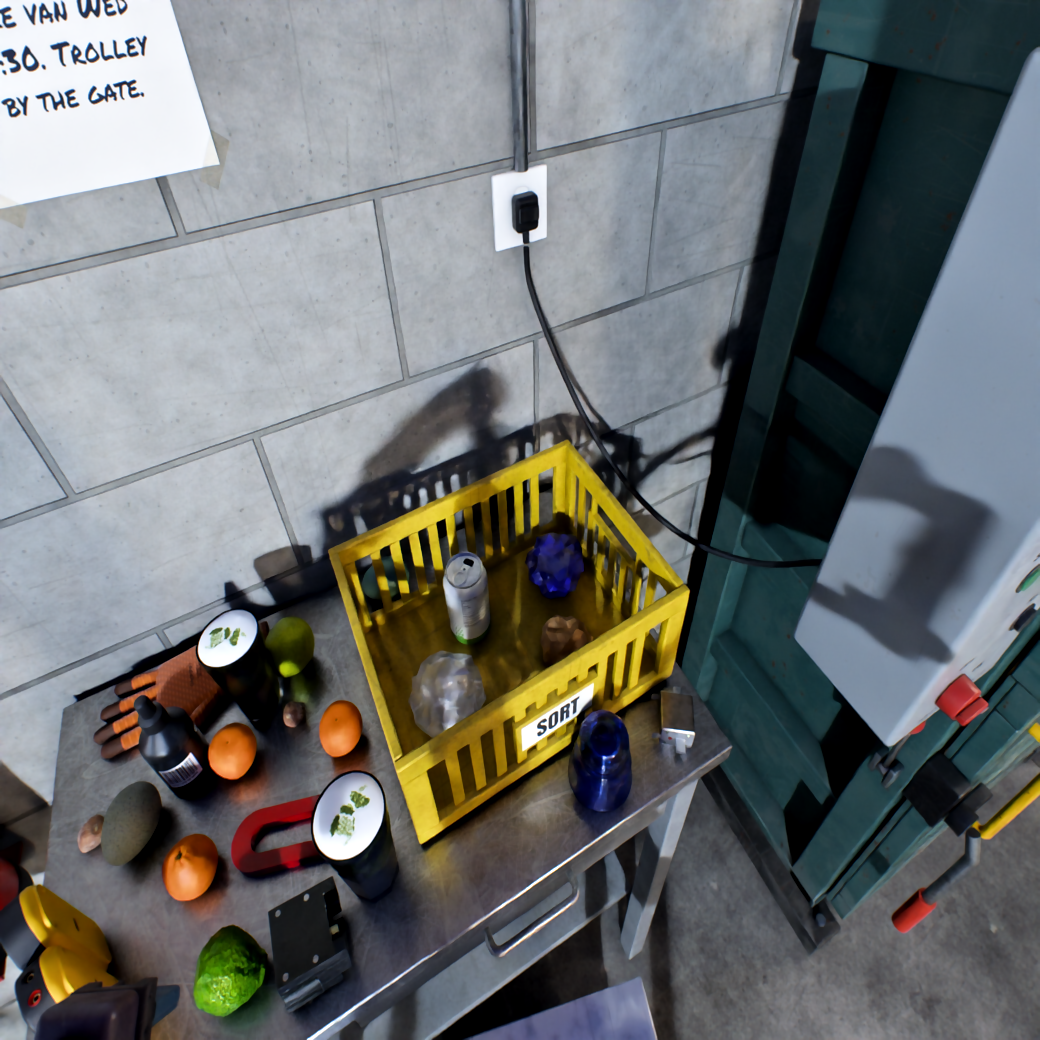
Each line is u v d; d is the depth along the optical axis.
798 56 0.881
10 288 0.579
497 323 0.871
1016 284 0.443
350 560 0.791
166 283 0.640
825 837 1.228
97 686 0.866
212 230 0.635
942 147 0.739
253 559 0.881
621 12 0.723
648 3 0.733
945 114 0.726
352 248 0.715
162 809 0.736
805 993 1.297
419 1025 1.131
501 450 1.009
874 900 1.406
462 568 0.804
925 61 0.672
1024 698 0.803
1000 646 0.686
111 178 0.570
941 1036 1.242
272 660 0.804
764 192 0.991
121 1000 0.387
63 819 0.732
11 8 0.484
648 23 0.746
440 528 1.036
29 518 0.698
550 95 0.734
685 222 0.943
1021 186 0.424
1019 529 0.488
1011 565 0.503
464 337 0.857
